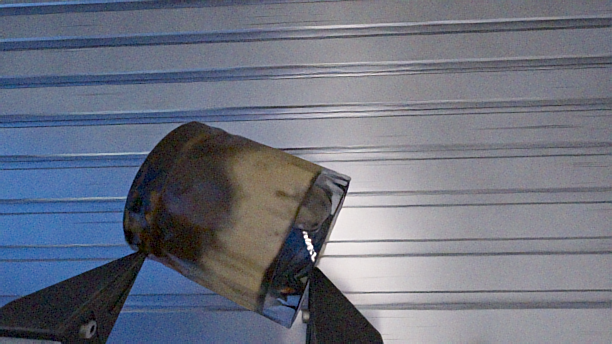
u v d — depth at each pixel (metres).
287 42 0.251
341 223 0.220
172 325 0.211
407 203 0.233
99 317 0.131
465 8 0.251
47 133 0.243
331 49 0.248
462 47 0.244
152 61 0.253
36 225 0.229
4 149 0.242
